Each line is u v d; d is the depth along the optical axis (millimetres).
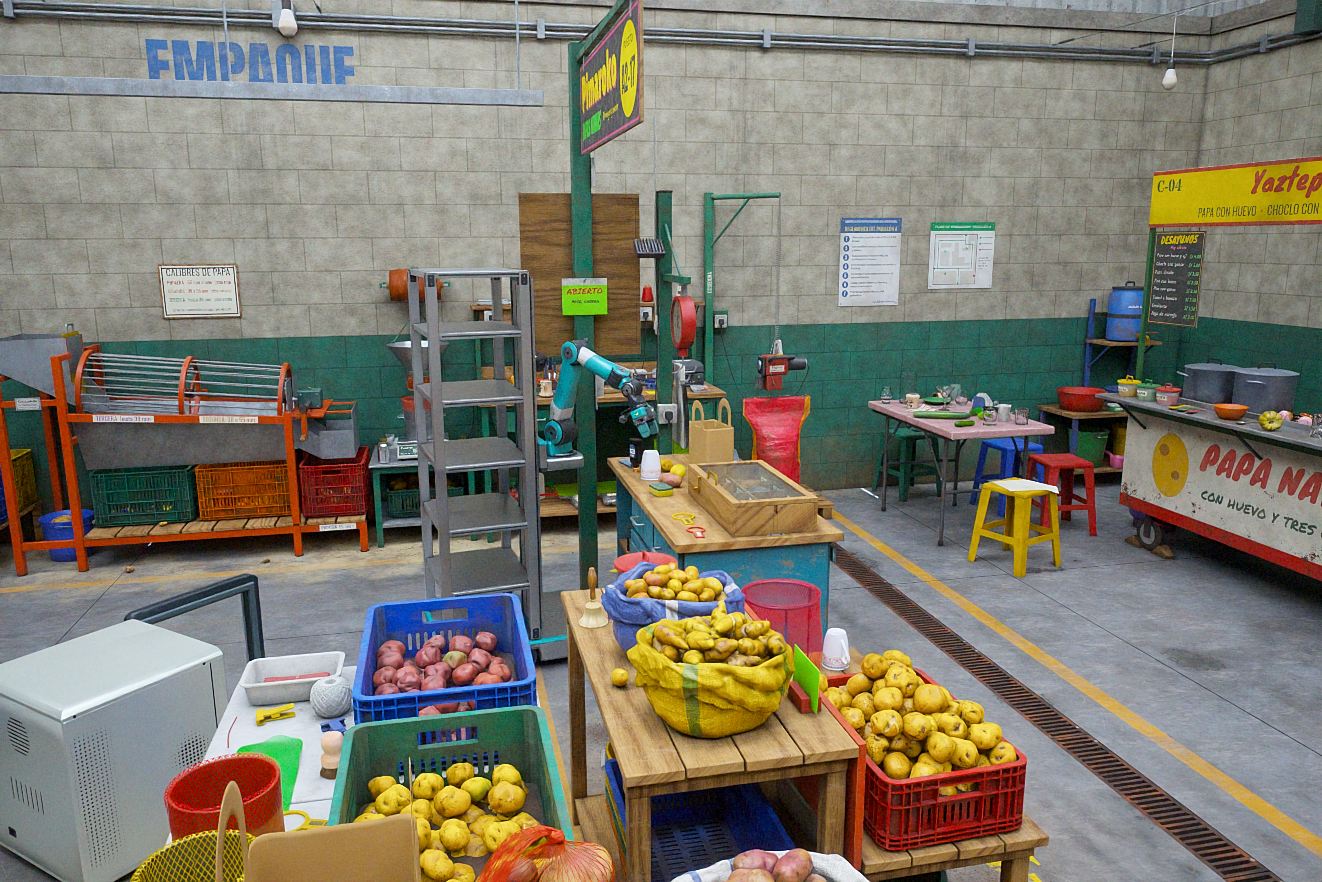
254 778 1627
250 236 5776
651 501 3590
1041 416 7145
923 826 2115
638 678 2091
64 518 5496
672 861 2478
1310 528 4422
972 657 4178
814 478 6910
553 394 5849
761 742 2021
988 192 6769
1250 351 6712
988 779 2119
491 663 2297
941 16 6423
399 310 6050
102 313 5682
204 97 4895
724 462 3696
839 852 2086
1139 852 2834
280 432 5469
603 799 2953
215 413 5839
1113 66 6789
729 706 1994
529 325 3756
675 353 6500
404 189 5915
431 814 1649
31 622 4597
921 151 6600
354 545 5738
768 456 6211
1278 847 2854
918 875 2523
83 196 5540
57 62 5381
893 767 2151
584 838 2763
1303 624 4496
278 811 1554
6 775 2744
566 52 5965
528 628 4136
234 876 1426
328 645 4317
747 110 6282
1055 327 7098
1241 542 4809
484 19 5824
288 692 2192
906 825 2102
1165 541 5736
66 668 2775
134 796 2713
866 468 6985
